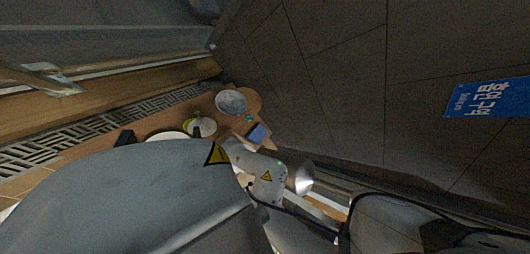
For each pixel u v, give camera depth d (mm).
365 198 151
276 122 1220
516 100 347
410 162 722
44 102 460
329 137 950
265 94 956
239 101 471
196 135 85
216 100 405
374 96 543
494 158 486
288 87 771
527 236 76
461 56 340
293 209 1306
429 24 328
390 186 941
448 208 750
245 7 539
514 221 610
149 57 679
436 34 334
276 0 462
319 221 1149
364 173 1090
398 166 800
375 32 391
